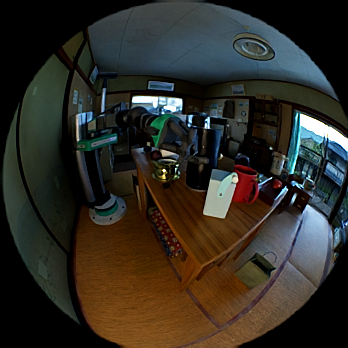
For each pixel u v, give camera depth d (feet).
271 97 4.784
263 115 5.864
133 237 3.067
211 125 12.015
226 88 8.680
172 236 2.666
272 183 1.409
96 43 1.351
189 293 1.698
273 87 4.693
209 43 2.854
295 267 1.453
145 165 1.893
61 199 2.301
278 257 2.125
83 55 1.432
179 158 0.877
